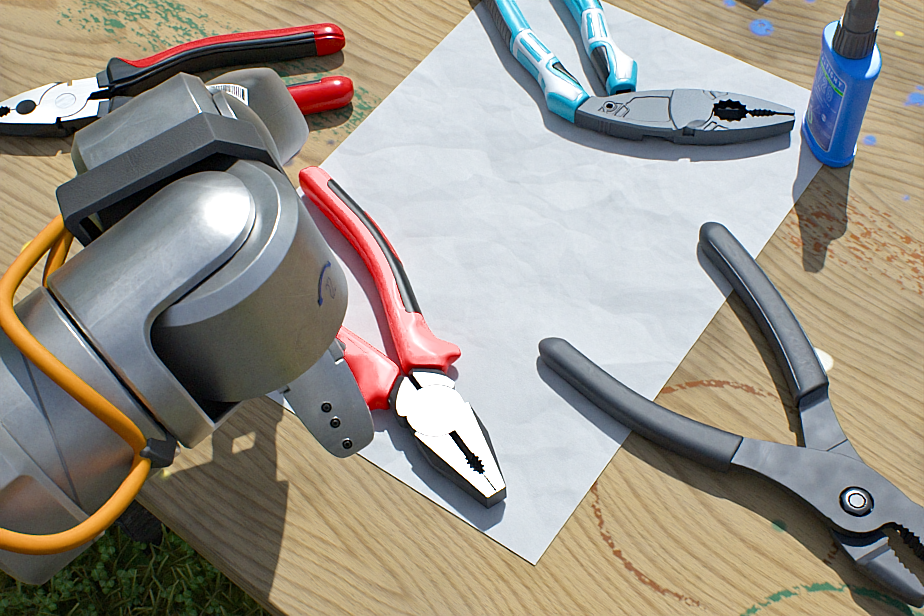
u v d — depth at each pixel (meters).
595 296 0.604
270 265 0.332
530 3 0.717
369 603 0.526
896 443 0.554
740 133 0.643
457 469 0.542
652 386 0.575
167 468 0.566
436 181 0.649
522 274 0.614
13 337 0.319
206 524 0.550
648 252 0.617
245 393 0.354
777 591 0.520
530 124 0.667
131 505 1.329
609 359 0.585
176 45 0.715
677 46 0.693
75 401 0.322
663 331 0.591
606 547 0.534
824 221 0.623
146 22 0.727
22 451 0.318
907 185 0.632
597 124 0.653
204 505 0.555
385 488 0.555
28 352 0.317
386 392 0.564
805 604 0.516
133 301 0.327
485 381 0.582
